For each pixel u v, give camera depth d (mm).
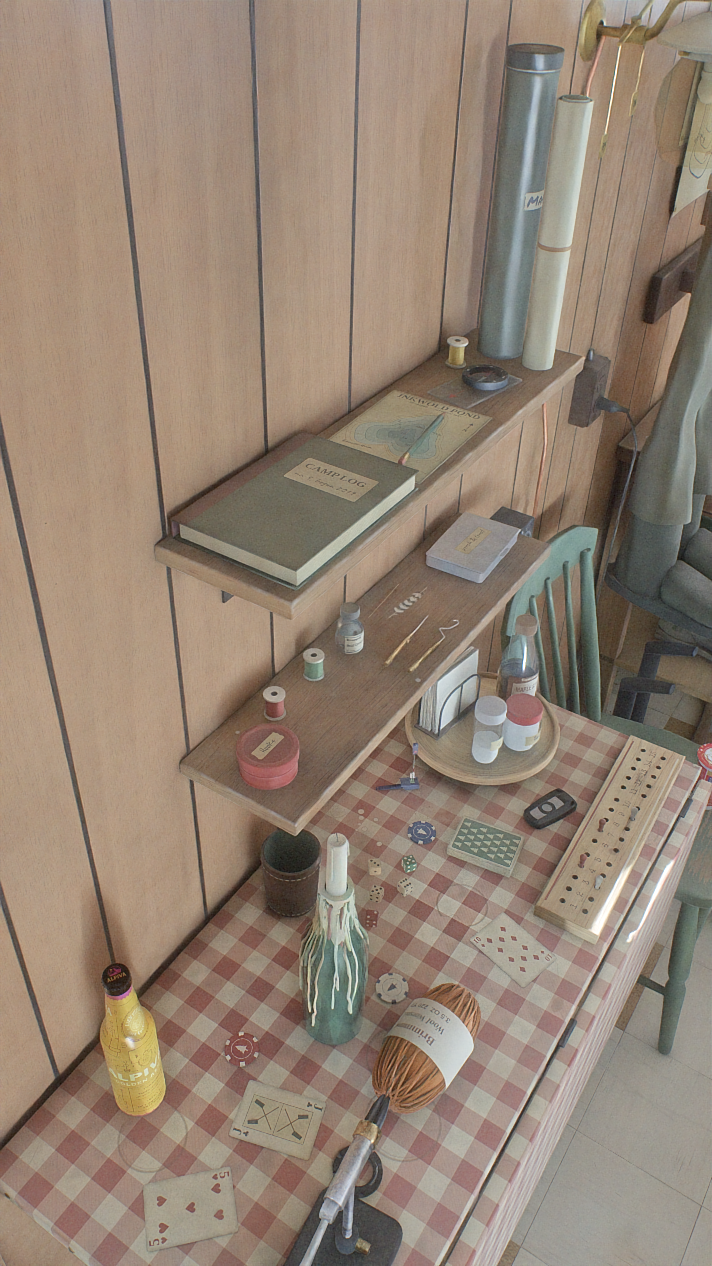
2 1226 1133
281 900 1257
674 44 1195
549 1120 1187
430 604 1318
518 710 1438
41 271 699
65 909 1009
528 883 1331
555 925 1279
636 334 1953
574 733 1552
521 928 1276
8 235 666
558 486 1884
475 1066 1134
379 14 914
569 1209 1715
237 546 877
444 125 1077
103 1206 1012
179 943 1249
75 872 1001
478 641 1816
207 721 1111
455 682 1481
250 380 950
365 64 923
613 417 2027
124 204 740
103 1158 1048
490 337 1233
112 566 878
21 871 926
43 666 849
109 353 782
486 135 1163
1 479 736
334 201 959
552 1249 1666
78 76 667
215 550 903
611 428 2043
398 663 1224
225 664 1099
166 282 807
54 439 766
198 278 837
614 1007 1432
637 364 2034
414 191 1075
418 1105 1053
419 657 1234
